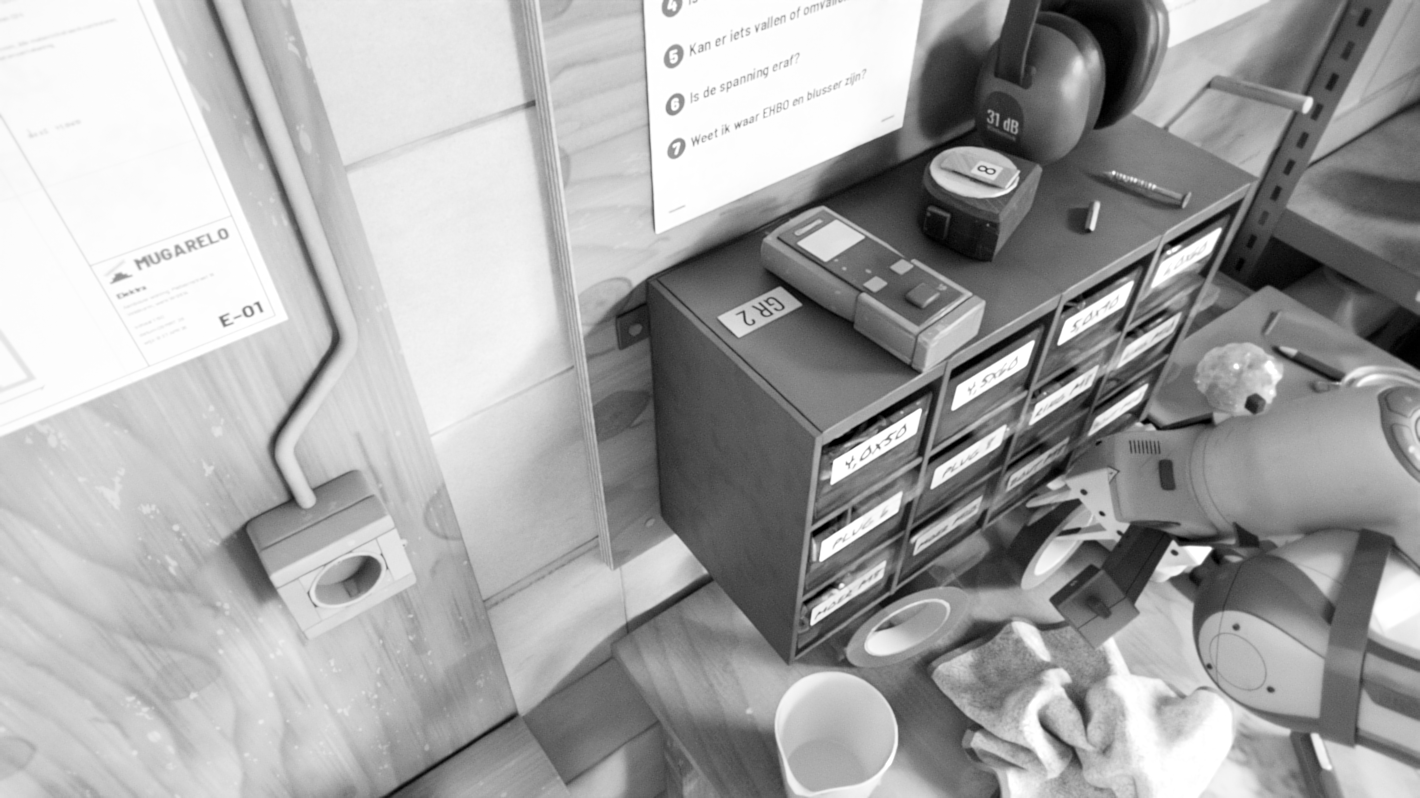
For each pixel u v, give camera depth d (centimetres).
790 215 67.5
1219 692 82.6
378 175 49.2
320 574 54.7
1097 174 70.5
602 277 60.6
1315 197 124.2
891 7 61.3
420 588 68.3
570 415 69.7
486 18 47.7
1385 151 131.3
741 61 56.5
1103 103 70.0
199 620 57.6
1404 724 51.2
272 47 40.7
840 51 60.9
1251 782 81.9
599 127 53.5
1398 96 135.8
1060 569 96.6
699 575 96.4
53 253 40.4
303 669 66.0
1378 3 104.2
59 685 54.3
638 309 63.9
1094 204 66.9
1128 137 73.8
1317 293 135.7
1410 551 58.3
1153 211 67.4
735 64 56.3
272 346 49.4
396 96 47.3
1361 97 127.5
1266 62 99.3
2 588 48.4
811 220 62.4
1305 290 136.7
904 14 62.4
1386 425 56.5
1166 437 69.2
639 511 79.3
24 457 45.0
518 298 59.9
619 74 52.1
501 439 66.8
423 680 75.3
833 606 70.6
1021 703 80.5
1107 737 79.4
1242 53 94.9
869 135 67.6
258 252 45.8
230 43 39.1
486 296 58.3
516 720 86.2
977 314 57.2
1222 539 68.9
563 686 93.3
